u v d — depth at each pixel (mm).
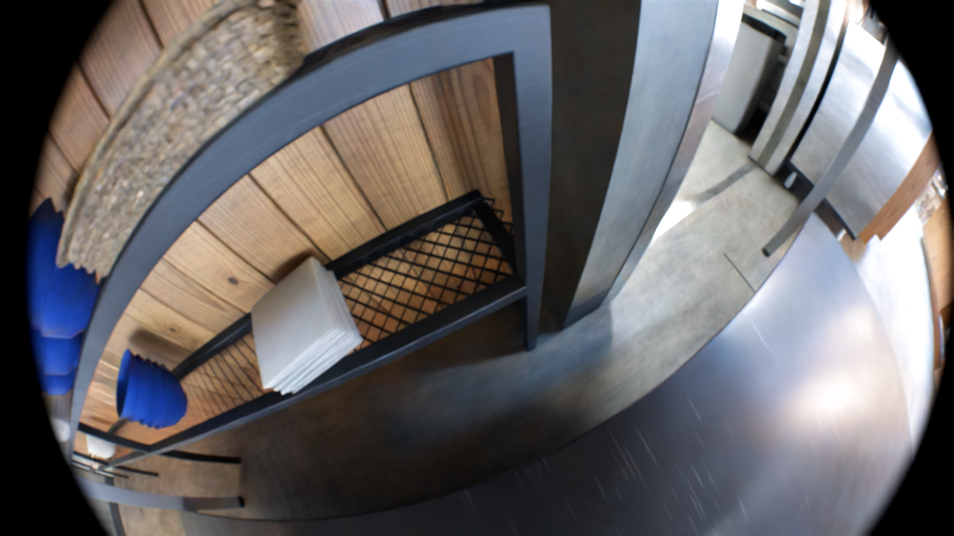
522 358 540
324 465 447
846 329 200
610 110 160
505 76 105
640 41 104
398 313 520
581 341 539
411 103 231
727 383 248
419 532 215
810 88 328
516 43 86
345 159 243
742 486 167
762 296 293
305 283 260
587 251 302
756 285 515
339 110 79
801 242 318
